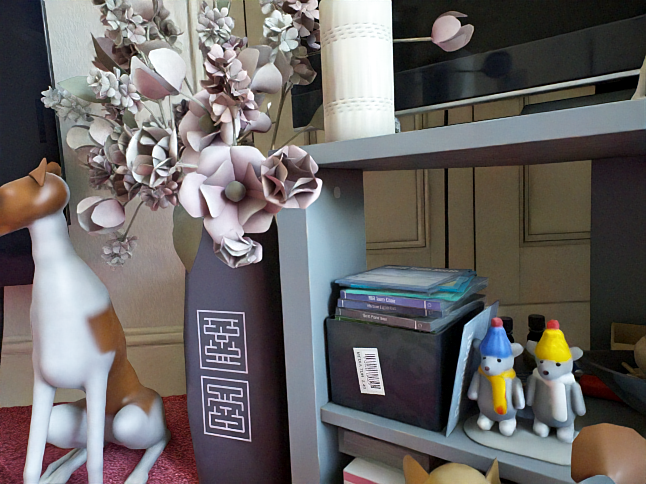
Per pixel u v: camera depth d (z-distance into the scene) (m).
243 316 0.620
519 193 1.007
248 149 0.427
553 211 1.025
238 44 0.622
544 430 0.434
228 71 0.387
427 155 0.438
